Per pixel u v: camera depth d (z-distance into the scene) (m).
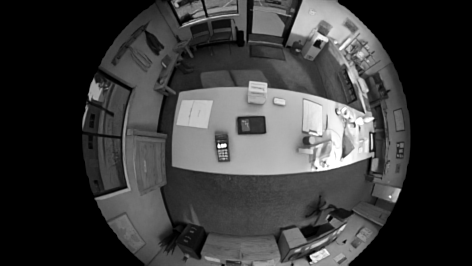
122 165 0.672
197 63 1.786
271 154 0.690
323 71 1.621
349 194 1.545
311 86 1.752
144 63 0.739
